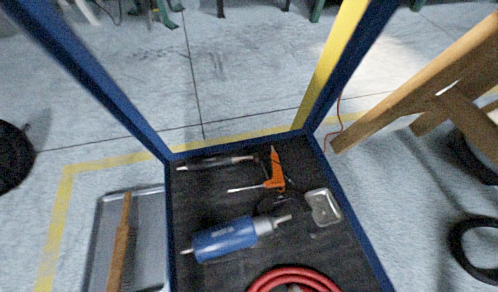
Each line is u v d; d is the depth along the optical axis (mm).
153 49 1122
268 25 1292
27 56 1058
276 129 849
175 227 453
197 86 974
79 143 786
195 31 1230
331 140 809
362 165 770
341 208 486
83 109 877
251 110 902
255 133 834
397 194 712
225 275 407
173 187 502
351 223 464
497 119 654
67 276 558
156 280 557
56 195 675
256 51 1139
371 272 417
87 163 740
